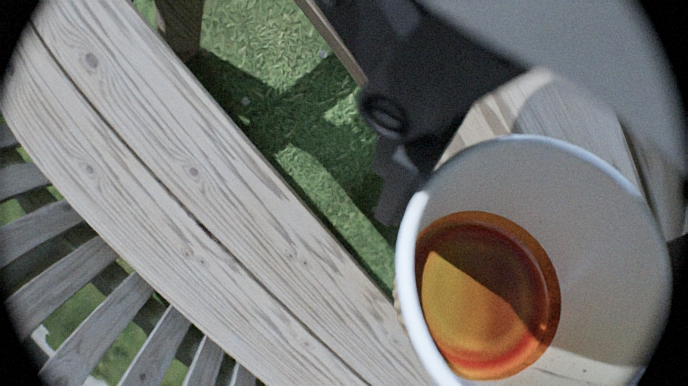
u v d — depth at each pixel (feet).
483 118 0.616
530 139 0.218
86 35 1.268
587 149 0.659
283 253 1.619
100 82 1.327
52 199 2.116
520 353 0.290
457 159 0.213
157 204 1.490
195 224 1.537
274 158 2.914
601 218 0.232
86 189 1.433
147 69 1.340
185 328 2.409
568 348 0.246
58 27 1.237
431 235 0.342
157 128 1.407
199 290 1.620
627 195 0.202
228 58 2.665
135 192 1.464
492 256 0.332
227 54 2.657
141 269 1.559
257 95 2.766
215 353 2.497
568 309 0.273
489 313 0.309
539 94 0.616
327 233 1.628
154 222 1.509
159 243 1.537
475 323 0.306
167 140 1.425
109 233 1.497
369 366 1.854
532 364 0.268
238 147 1.469
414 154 0.180
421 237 0.339
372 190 3.090
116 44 1.297
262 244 1.596
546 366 0.250
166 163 1.449
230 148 1.466
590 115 0.640
